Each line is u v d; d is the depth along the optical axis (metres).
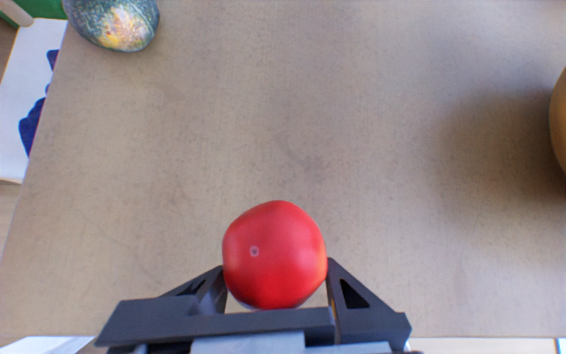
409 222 0.226
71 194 0.201
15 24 0.935
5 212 0.855
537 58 0.282
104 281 0.191
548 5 0.301
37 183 0.200
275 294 0.112
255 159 0.223
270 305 0.114
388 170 0.234
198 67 0.236
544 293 0.225
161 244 0.200
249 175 0.219
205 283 0.121
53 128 0.210
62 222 0.196
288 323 0.086
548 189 0.248
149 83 0.228
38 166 0.203
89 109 0.217
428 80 0.260
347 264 0.212
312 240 0.119
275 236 0.113
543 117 0.266
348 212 0.222
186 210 0.208
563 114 0.201
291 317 0.088
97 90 0.221
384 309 0.114
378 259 0.216
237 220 0.127
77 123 0.213
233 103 0.232
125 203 0.204
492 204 0.238
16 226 0.192
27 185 0.199
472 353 0.917
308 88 0.244
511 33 0.286
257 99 0.236
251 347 0.082
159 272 0.196
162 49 0.236
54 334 0.181
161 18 0.243
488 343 0.930
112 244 0.197
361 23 0.267
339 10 0.267
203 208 0.209
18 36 0.523
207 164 0.218
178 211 0.207
